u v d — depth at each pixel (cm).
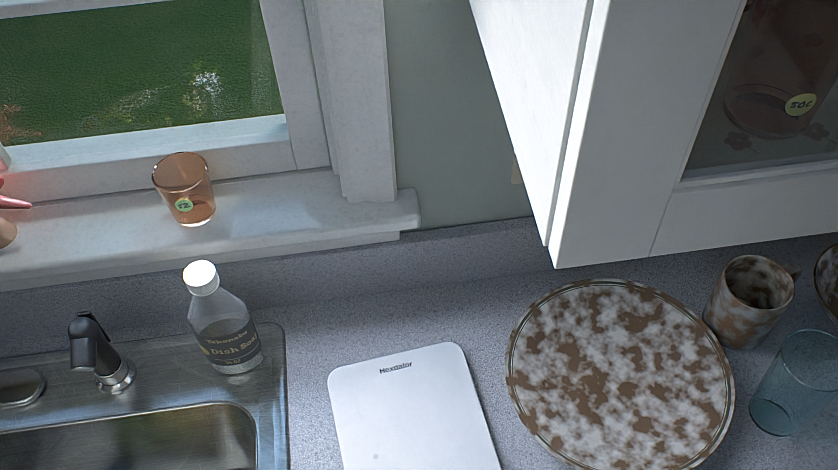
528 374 91.6
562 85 39.6
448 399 89.8
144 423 93.5
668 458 84.7
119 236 85.4
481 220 95.3
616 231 45.0
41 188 86.9
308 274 95.5
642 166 40.6
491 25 56.1
